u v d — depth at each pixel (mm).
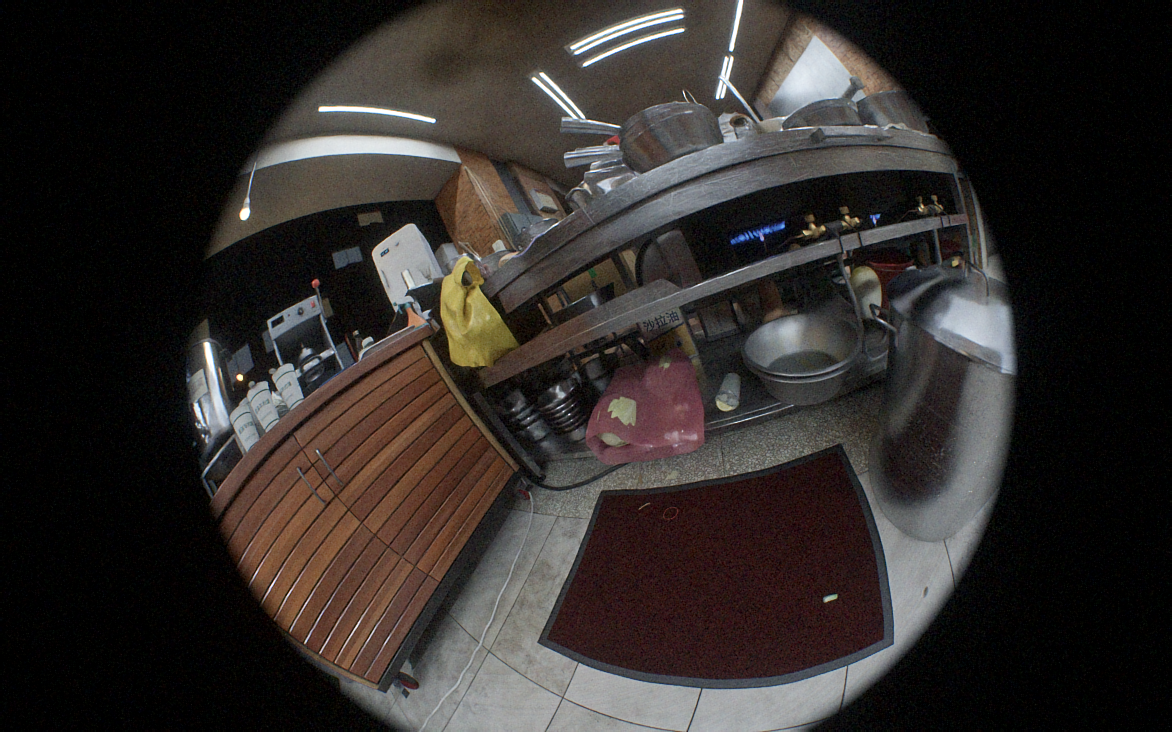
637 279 1316
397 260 966
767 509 436
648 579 432
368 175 746
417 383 617
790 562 284
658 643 260
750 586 293
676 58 824
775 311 763
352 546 247
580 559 567
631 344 1247
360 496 343
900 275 192
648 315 491
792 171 240
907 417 158
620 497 742
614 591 432
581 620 372
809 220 304
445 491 584
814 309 805
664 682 159
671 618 310
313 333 445
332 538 206
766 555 336
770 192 391
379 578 261
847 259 720
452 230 1854
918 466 114
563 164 2931
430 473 564
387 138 652
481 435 786
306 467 221
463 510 609
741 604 266
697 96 1616
